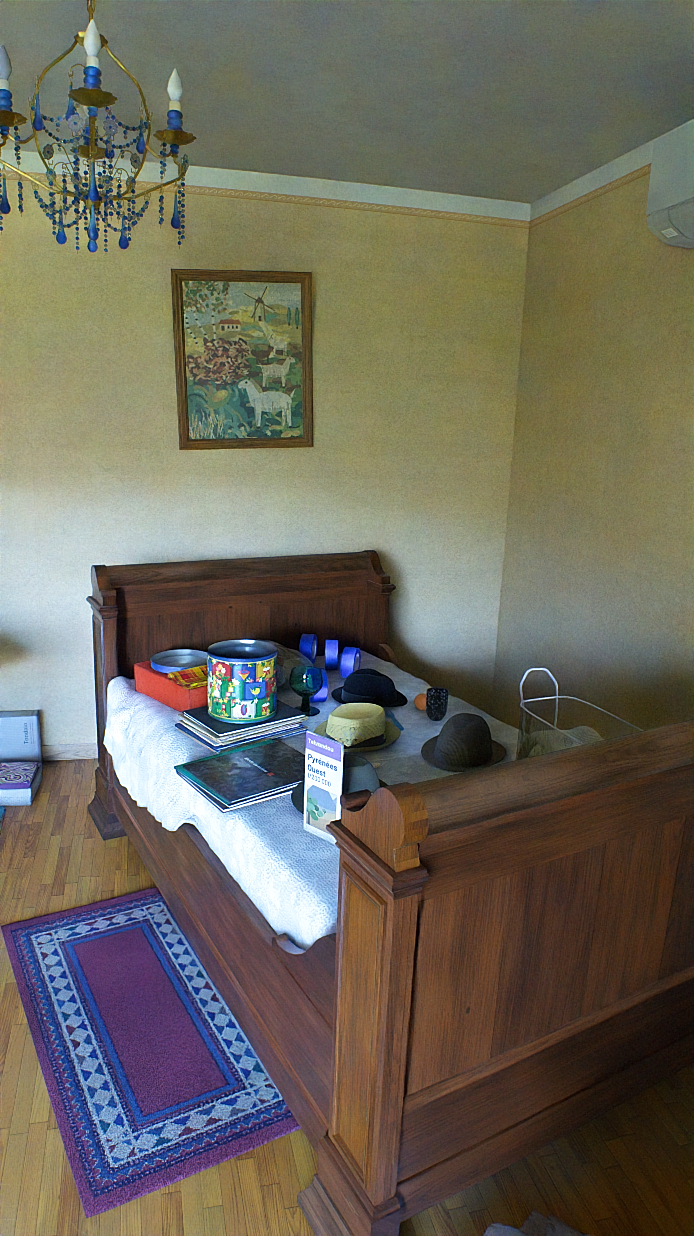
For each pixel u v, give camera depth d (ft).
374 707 8.114
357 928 4.307
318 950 4.893
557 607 11.000
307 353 11.081
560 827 4.504
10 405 10.416
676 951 5.533
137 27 6.463
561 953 4.870
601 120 8.110
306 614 10.830
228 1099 5.887
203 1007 6.839
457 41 6.546
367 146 9.284
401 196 10.945
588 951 5.006
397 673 10.196
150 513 11.184
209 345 10.781
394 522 12.066
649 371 8.824
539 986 4.839
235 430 11.163
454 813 3.977
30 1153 5.357
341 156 9.683
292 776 6.951
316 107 8.139
